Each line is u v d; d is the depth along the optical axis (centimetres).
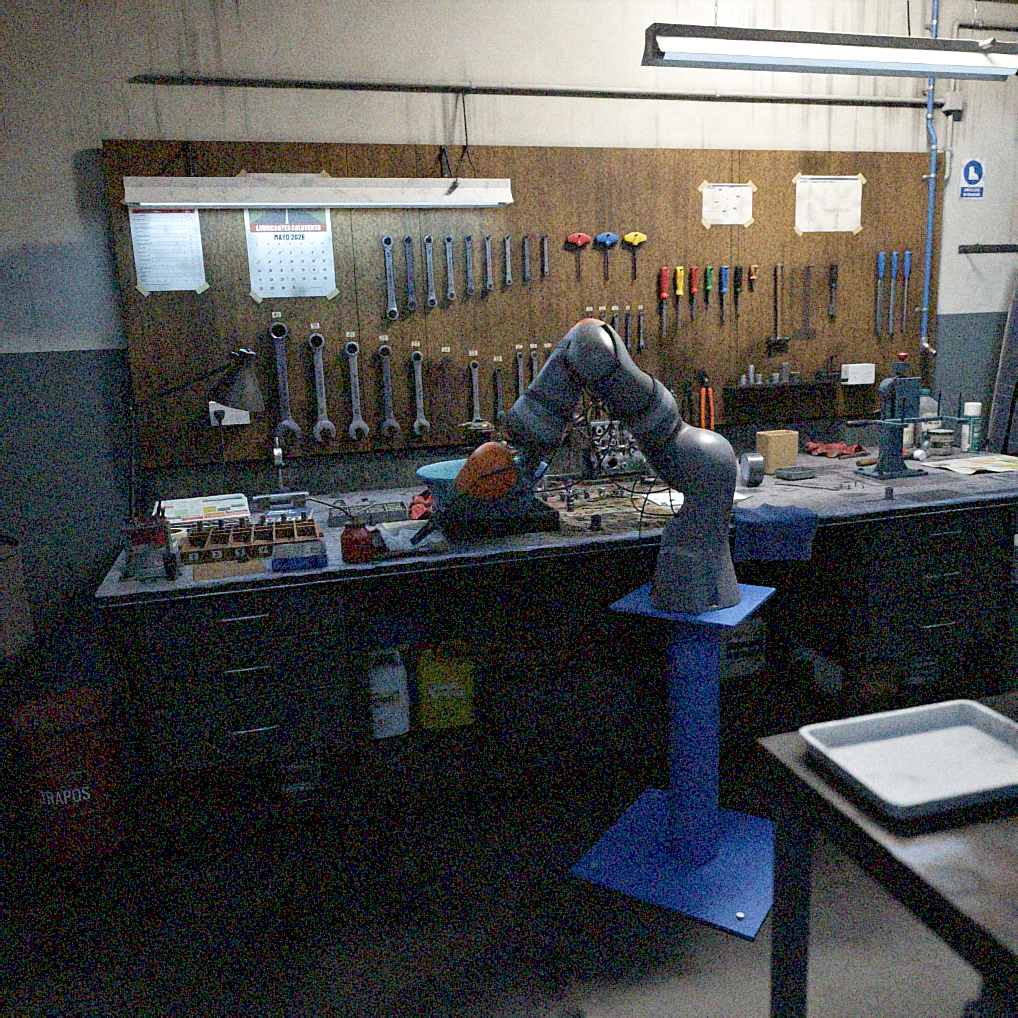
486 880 237.2
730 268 341.2
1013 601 326.4
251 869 246.1
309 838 260.1
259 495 292.5
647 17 318.0
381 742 275.6
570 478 328.2
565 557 348.2
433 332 314.1
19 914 230.7
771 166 338.0
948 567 274.9
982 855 97.2
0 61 266.5
